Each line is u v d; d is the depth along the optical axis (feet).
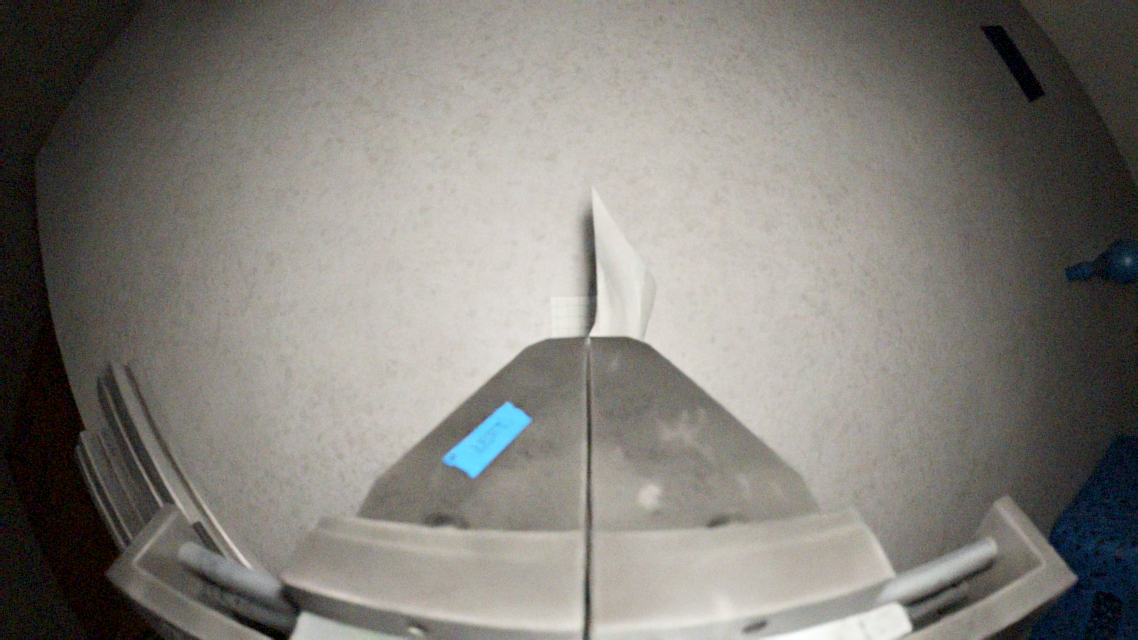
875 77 0.669
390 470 0.215
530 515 0.182
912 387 0.604
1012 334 0.603
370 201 0.655
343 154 0.665
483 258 0.641
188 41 0.733
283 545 0.601
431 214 0.649
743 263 0.632
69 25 1.744
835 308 0.622
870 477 0.591
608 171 0.650
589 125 0.659
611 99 0.664
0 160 1.819
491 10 0.691
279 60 0.699
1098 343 0.581
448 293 0.637
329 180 0.661
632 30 0.680
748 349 0.619
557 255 0.639
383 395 0.624
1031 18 0.734
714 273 0.631
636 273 0.551
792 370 0.614
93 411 0.633
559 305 0.626
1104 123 0.674
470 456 0.223
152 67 0.733
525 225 0.644
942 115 0.660
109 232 0.677
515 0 0.693
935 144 0.651
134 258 0.665
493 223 0.646
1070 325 0.595
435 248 0.644
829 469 0.596
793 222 0.637
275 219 0.658
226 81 0.702
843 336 0.617
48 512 3.025
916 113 0.660
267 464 0.616
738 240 0.636
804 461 0.599
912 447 0.592
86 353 0.648
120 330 0.649
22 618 1.860
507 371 0.317
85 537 2.993
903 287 0.622
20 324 2.886
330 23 0.704
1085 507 0.465
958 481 0.578
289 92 0.687
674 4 0.687
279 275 0.647
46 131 2.293
